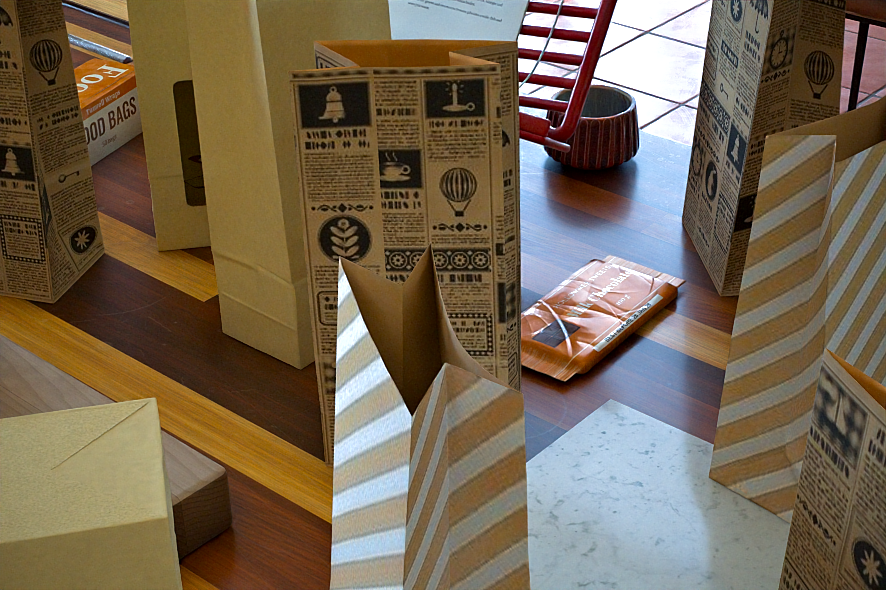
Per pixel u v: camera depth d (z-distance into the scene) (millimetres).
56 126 1193
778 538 949
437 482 707
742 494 982
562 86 1244
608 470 1009
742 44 1128
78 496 559
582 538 953
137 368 1125
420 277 771
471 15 1290
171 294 1210
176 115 1293
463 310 957
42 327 1174
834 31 1092
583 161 1353
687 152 1397
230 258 1119
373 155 917
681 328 1153
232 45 1039
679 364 1113
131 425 598
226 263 1125
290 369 1119
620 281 1186
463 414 695
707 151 1215
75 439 591
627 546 946
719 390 1085
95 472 572
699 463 1013
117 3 1744
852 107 3528
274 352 1129
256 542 959
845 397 626
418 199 927
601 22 1228
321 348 978
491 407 682
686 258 1239
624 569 928
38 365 1049
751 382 954
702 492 988
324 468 1020
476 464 704
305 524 973
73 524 544
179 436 1054
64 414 606
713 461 991
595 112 1410
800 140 874
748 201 1155
